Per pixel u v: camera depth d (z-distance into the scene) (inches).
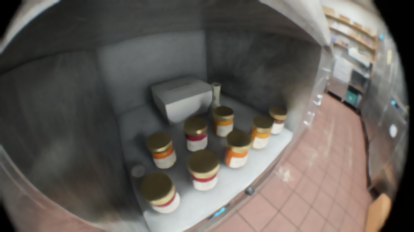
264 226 21.04
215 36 22.58
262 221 22.15
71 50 5.14
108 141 10.59
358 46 35.54
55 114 3.07
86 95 7.80
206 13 4.64
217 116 14.94
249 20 5.84
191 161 10.14
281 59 14.24
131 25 5.20
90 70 10.34
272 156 13.71
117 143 14.43
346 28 38.54
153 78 23.49
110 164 8.42
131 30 7.51
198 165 9.81
